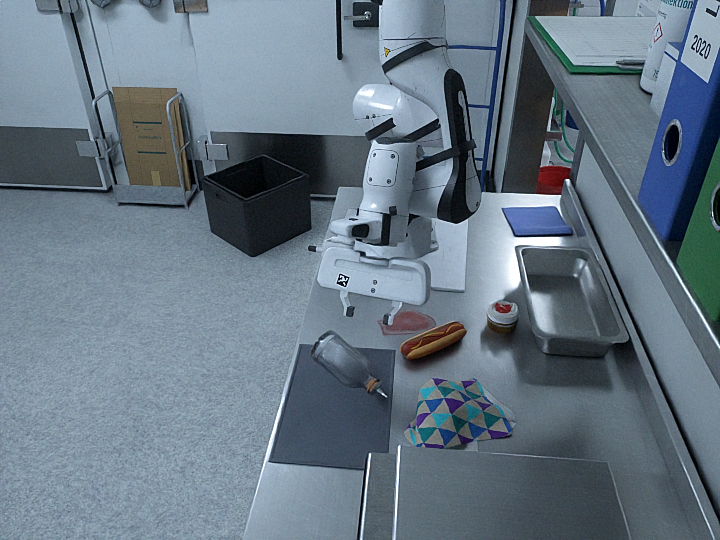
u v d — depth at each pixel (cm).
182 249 314.0
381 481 84.9
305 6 295.4
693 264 39.6
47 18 309.4
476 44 306.2
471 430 101.4
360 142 332.3
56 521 185.6
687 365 98.3
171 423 217.4
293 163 343.5
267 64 313.3
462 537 75.5
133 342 253.9
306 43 305.3
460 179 102.0
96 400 226.9
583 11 506.5
